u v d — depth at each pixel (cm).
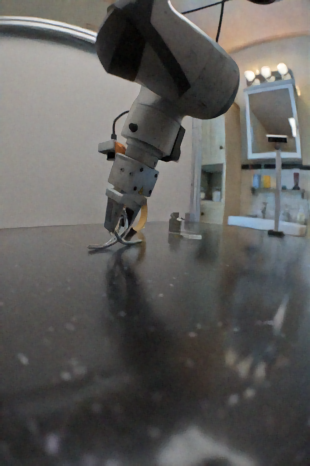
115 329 10.8
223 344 9.5
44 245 29.1
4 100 34.8
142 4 9.7
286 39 89.2
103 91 56.8
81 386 6.2
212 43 13.7
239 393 6.0
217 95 16.7
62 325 10.2
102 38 12.2
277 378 6.2
